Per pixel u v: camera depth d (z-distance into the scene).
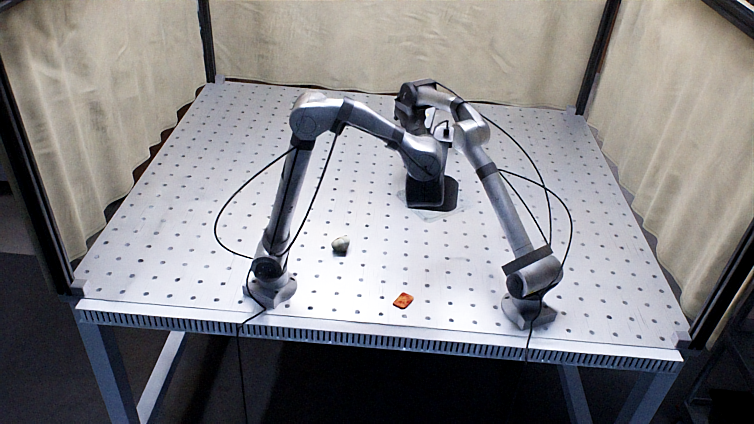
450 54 2.054
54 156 1.194
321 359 2.169
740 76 1.240
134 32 1.552
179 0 1.808
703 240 1.322
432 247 1.461
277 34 2.054
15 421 1.880
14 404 1.929
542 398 2.100
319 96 1.040
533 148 1.910
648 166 1.649
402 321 1.253
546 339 1.245
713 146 1.298
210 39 2.031
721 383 2.214
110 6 1.409
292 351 2.189
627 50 1.814
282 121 1.935
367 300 1.296
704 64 1.366
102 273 1.304
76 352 2.115
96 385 2.010
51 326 2.203
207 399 1.997
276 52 2.094
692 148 1.401
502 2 1.959
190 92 1.980
